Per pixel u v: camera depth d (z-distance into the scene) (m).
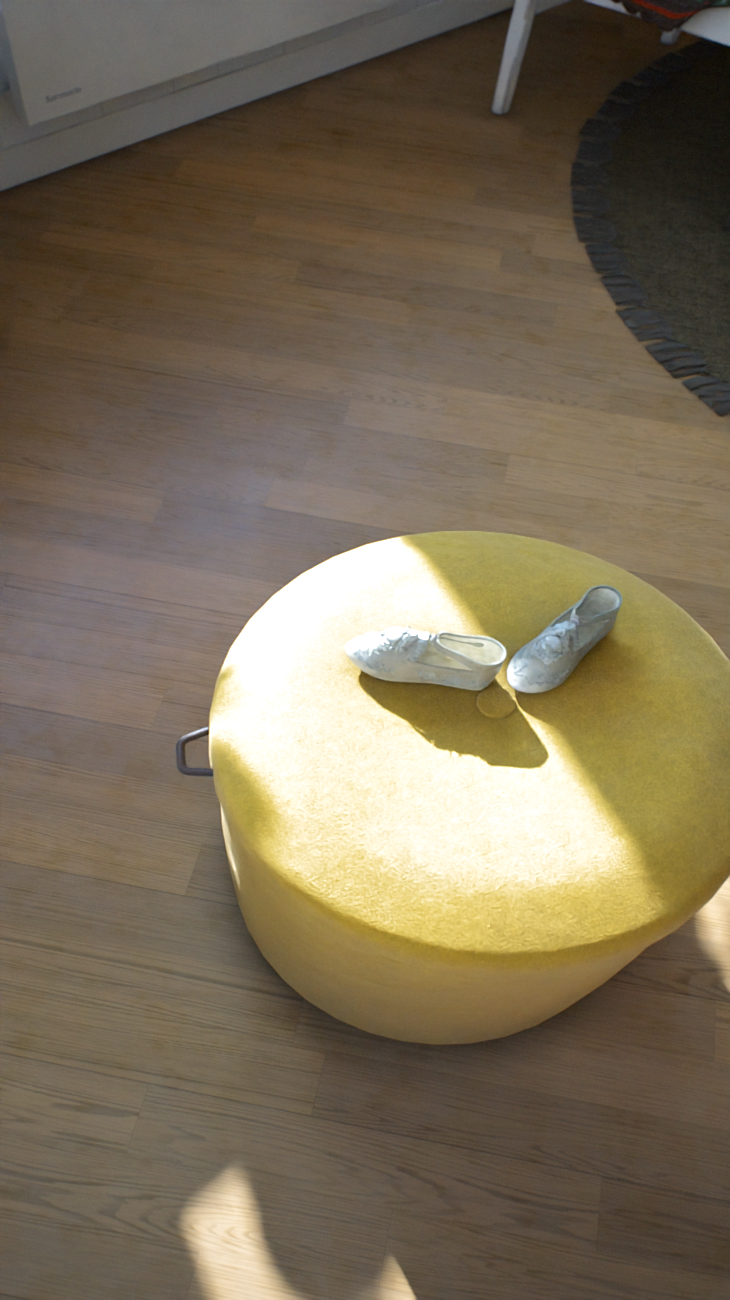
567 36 2.237
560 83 2.116
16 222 1.727
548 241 1.792
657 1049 1.015
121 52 1.644
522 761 0.741
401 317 1.646
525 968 0.685
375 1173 0.936
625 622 0.823
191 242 1.725
